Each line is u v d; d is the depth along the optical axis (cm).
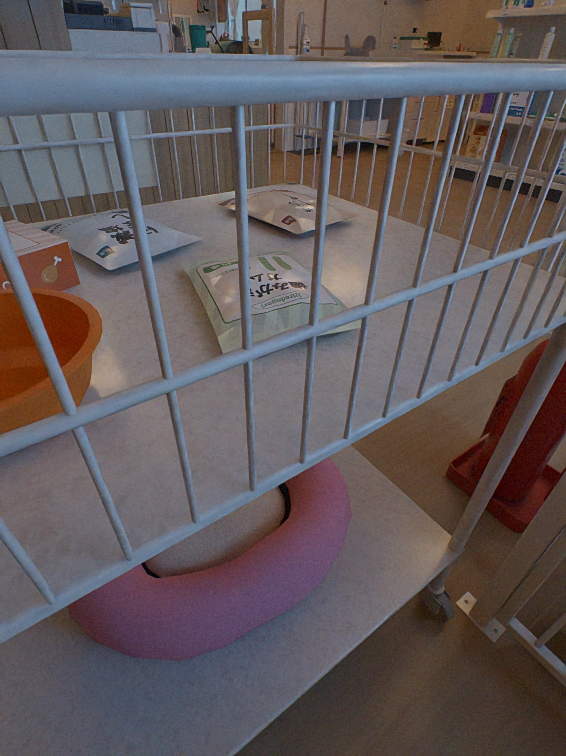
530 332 31.7
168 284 37.2
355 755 60.2
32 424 11.6
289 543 53.4
